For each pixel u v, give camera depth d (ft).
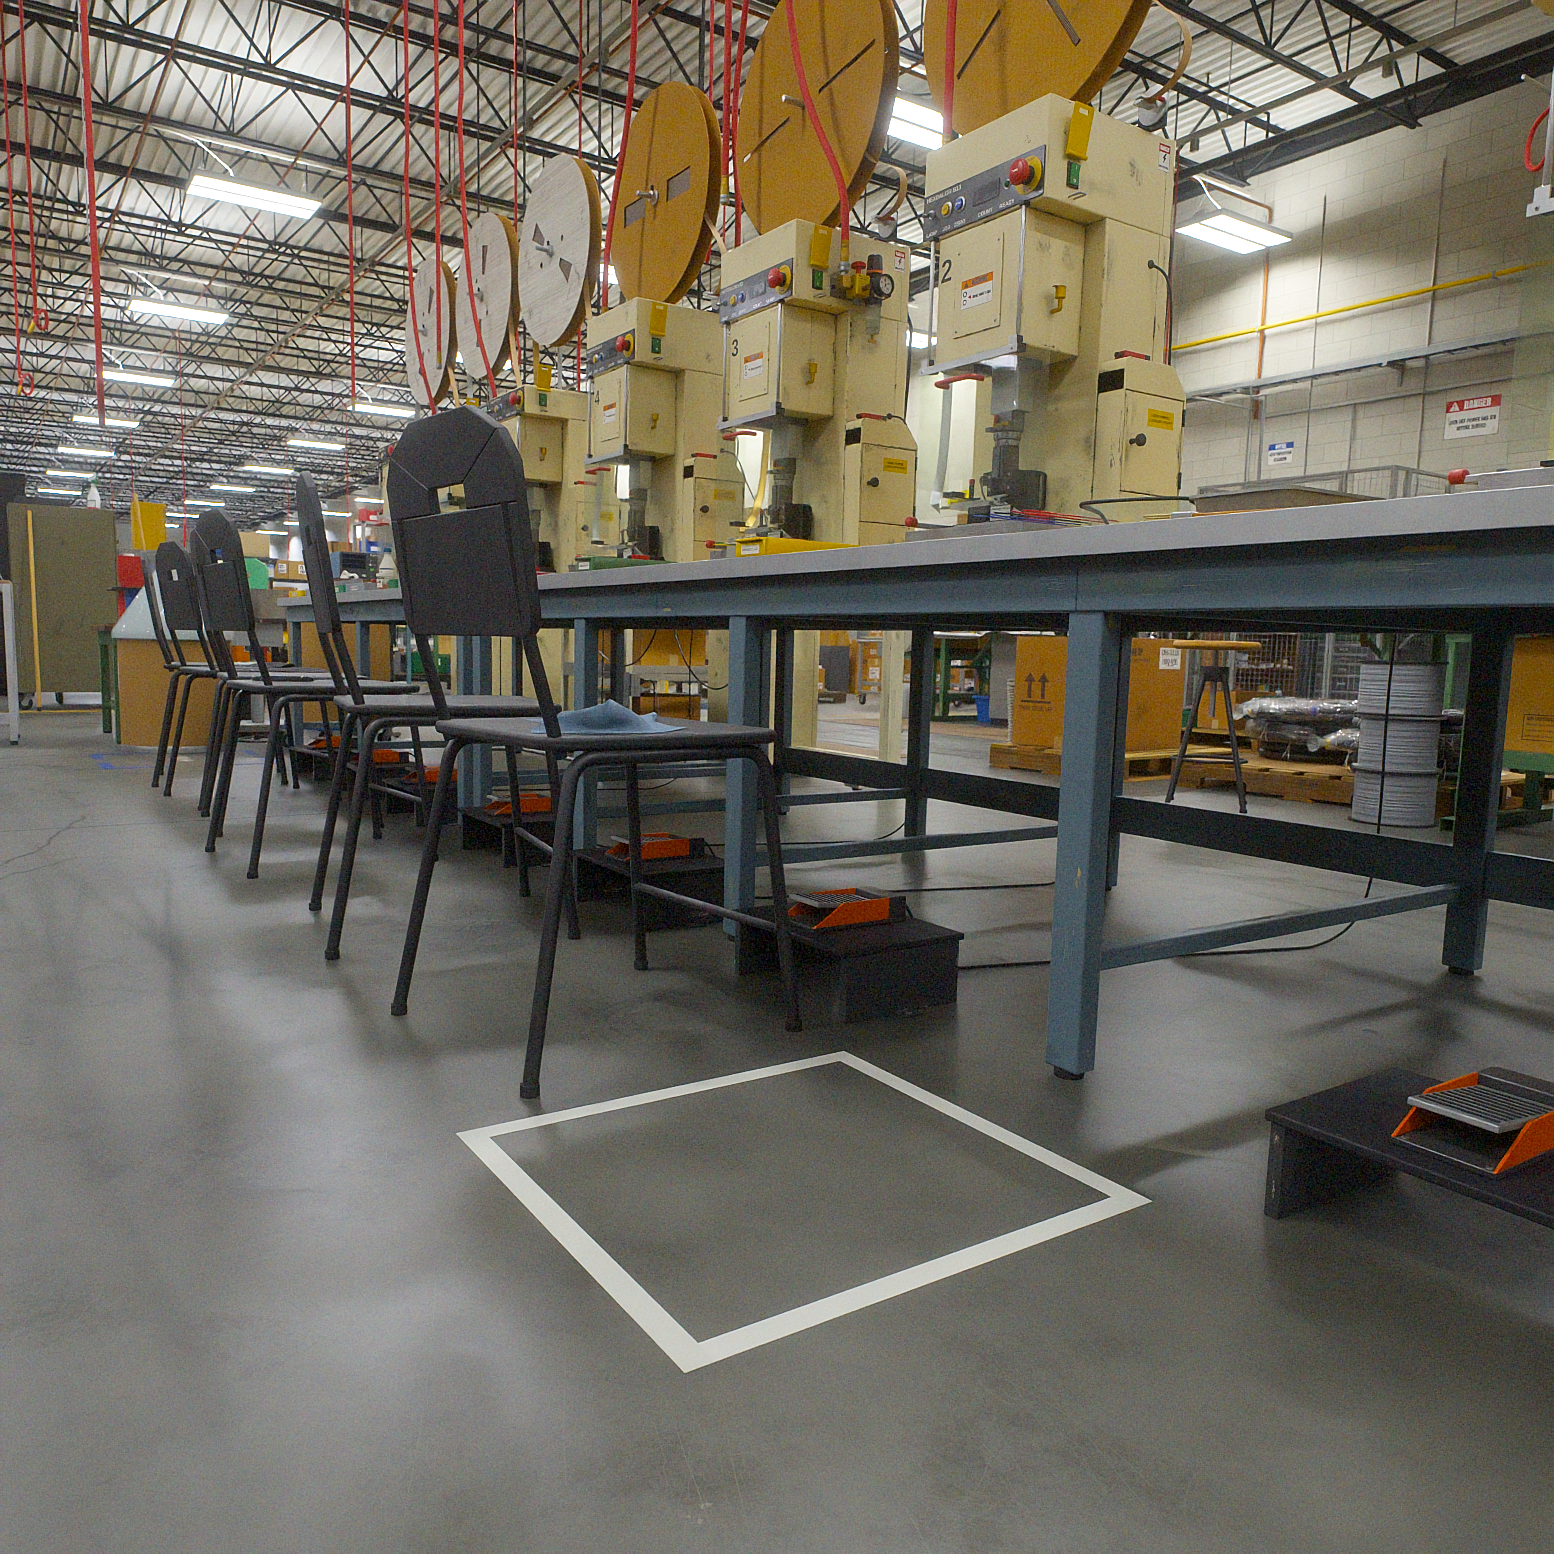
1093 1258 3.868
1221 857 11.677
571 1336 3.361
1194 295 44.708
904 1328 3.442
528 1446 2.898
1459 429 37.023
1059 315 6.796
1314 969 7.544
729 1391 3.131
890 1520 2.682
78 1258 3.711
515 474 4.832
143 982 6.636
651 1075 5.405
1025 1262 3.831
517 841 9.004
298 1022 6.019
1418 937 8.493
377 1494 2.723
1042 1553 2.595
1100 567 5.149
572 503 12.782
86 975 6.742
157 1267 3.670
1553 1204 3.465
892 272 8.862
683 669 19.426
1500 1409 3.137
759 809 14.212
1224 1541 2.644
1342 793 15.960
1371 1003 6.827
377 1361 3.222
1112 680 5.257
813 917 6.789
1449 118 36.850
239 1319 3.403
